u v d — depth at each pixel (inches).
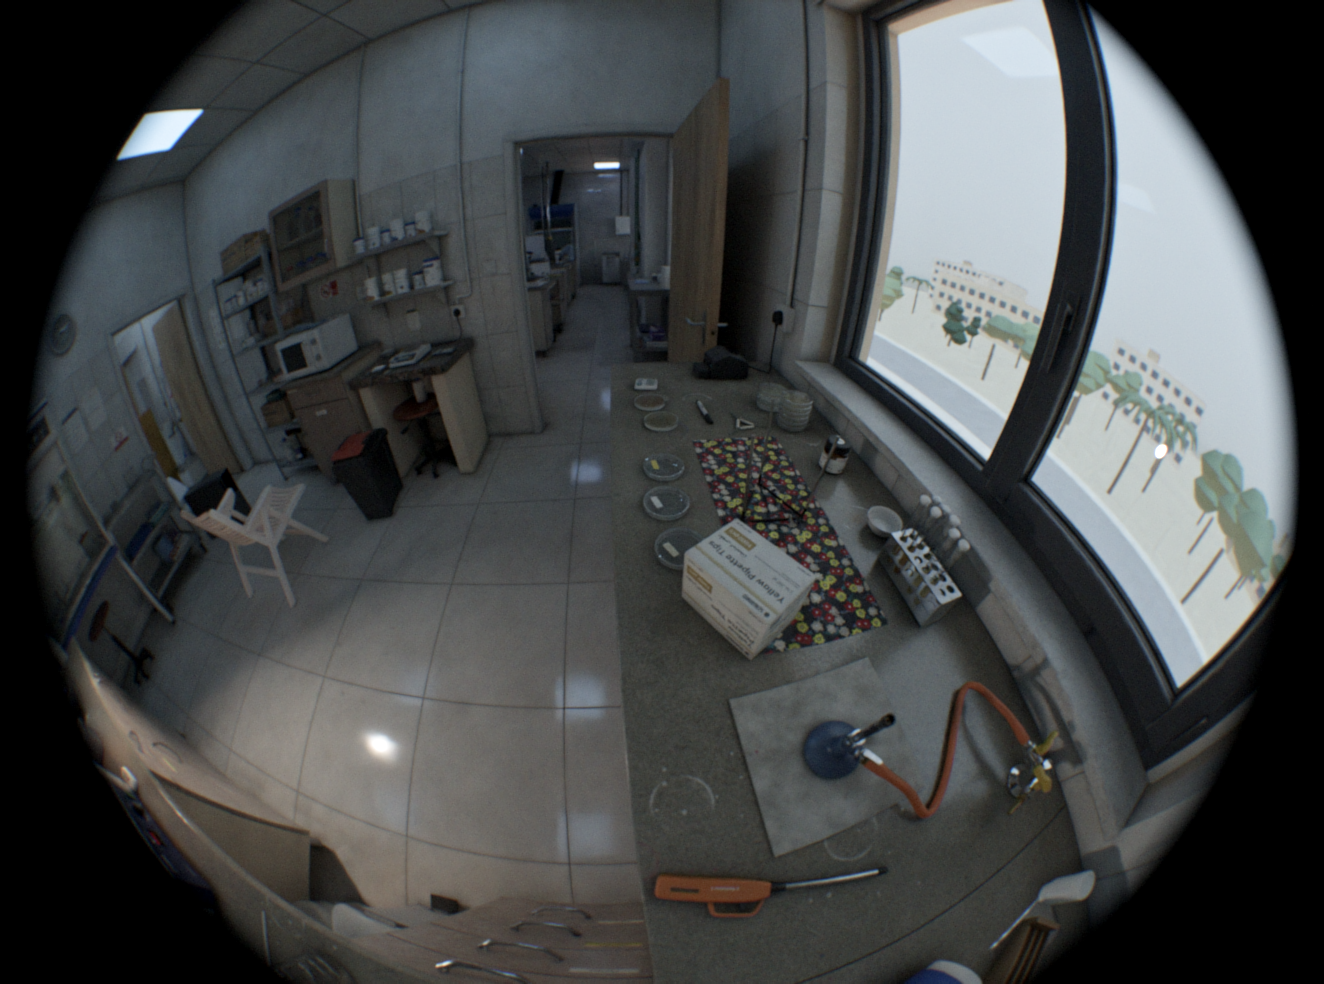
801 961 4.25
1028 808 6.64
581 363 152.35
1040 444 16.65
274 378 63.97
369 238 57.83
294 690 35.22
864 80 20.90
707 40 42.48
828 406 40.27
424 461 87.65
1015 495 18.73
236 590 46.51
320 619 48.60
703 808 11.71
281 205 38.13
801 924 6.10
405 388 86.70
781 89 31.31
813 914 6.44
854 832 9.64
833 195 32.35
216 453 76.70
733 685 16.96
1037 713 11.08
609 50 43.25
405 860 20.38
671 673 17.60
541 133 55.48
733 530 20.29
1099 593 10.40
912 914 4.71
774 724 14.89
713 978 4.11
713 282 49.83
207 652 30.56
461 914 11.34
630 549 24.72
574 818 31.49
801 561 23.76
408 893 16.08
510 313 82.78
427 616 54.39
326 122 34.49
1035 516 16.76
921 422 30.18
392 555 64.64
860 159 28.63
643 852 9.91
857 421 33.36
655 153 120.53
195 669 25.47
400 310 75.63
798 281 42.84
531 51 40.21
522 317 83.59
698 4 34.39
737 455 34.05
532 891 21.81
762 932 6.08
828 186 31.63
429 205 60.93
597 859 26.97
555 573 64.84
